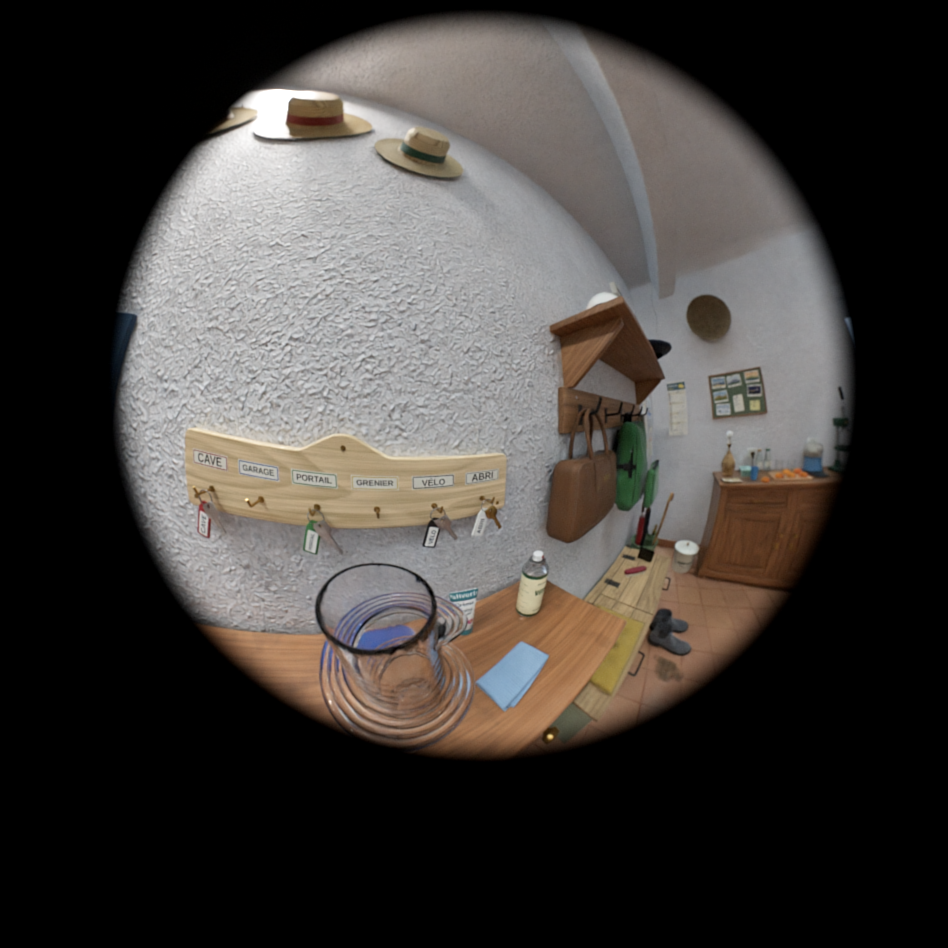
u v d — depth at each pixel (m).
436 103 0.312
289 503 0.140
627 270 1.585
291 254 0.176
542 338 0.489
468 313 0.368
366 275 0.260
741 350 0.704
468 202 0.430
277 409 0.166
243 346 0.135
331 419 0.214
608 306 0.357
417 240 0.322
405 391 0.283
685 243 0.868
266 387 0.158
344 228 0.232
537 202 0.749
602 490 0.378
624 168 0.545
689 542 0.695
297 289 0.189
